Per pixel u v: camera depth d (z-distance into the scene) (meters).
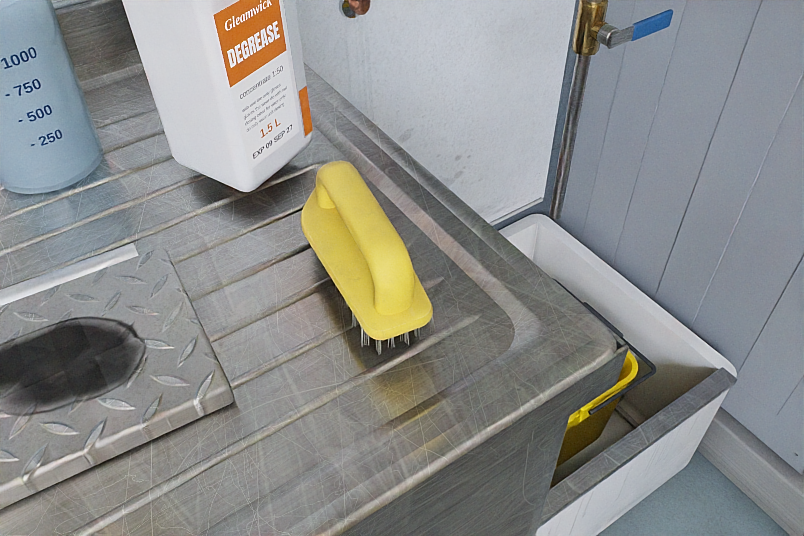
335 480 0.399
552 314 0.484
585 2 0.759
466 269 0.523
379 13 0.939
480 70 1.117
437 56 1.046
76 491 0.404
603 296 1.360
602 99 1.233
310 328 0.487
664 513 1.302
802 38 0.885
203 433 0.430
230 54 0.482
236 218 0.572
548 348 0.463
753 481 1.287
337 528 0.378
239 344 0.479
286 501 0.390
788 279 1.058
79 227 0.569
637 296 1.290
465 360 0.465
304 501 0.390
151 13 0.480
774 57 0.927
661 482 1.320
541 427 0.460
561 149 0.904
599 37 0.764
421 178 0.593
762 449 1.260
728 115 1.025
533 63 1.180
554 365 0.452
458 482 0.433
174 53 0.495
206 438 0.427
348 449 0.417
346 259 0.482
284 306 0.501
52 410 0.417
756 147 1.007
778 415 1.192
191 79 0.503
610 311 1.361
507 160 1.303
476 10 1.035
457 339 0.478
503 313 0.494
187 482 0.407
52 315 0.472
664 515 1.300
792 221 1.010
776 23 0.905
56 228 0.564
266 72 0.521
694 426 1.190
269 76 0.525
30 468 0.391
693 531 1.277
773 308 1.106
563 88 1.275
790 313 1.079
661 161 1.176
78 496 0.402
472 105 1.156
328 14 0.895
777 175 1.000
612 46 0.761
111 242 0.555
